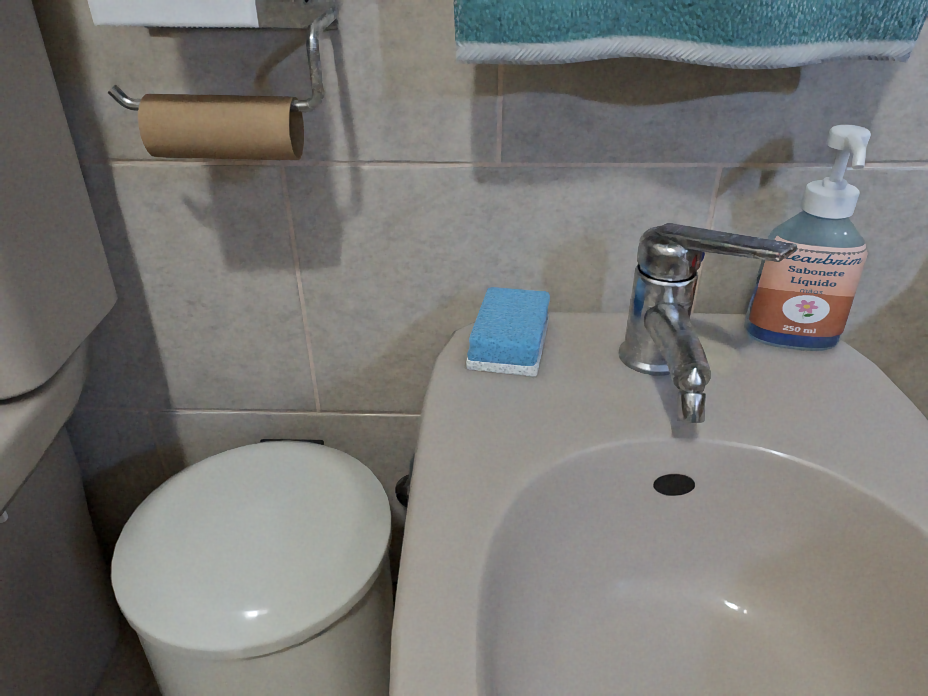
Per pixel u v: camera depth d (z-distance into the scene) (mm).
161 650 505
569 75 531
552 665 471
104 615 758
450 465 461
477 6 436
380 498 584
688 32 442
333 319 656
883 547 437
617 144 558
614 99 540
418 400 704
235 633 481
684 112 543
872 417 500
